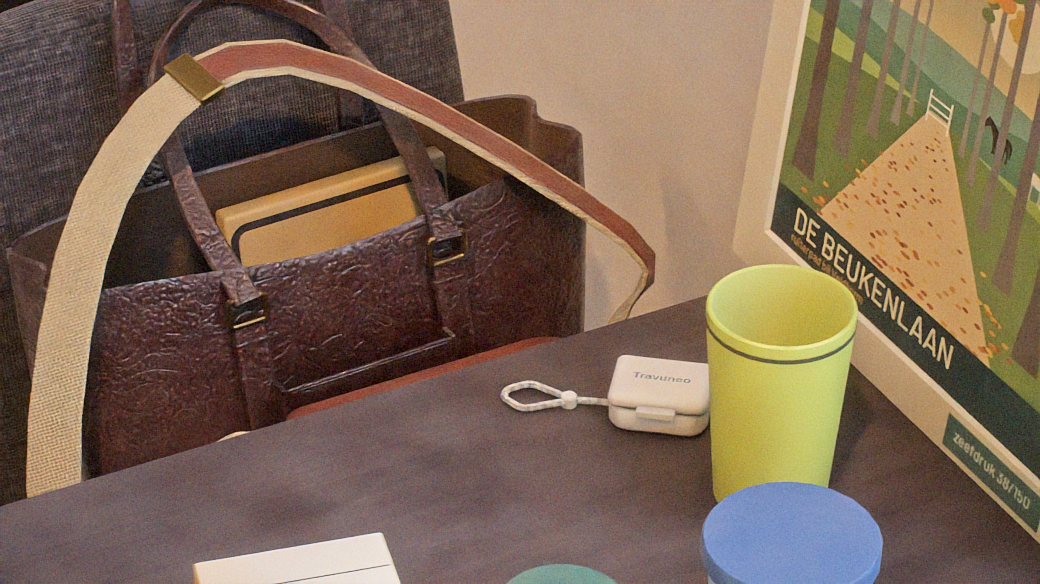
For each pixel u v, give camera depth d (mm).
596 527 1577
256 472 1621
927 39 1585
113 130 1754
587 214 1844
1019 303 1546
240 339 1783
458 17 2305
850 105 1669
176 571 1544
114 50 1835
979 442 1599
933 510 1588
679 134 1984
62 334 1710
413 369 1837
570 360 1715
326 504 1595
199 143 1917
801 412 1517
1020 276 1541
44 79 1841
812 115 1709
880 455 1632
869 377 1694
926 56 1589
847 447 1639
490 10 2239
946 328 1615
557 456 1633
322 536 1570
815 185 1719
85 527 1577
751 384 1508
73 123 1863
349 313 1827
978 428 1599
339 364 1836
